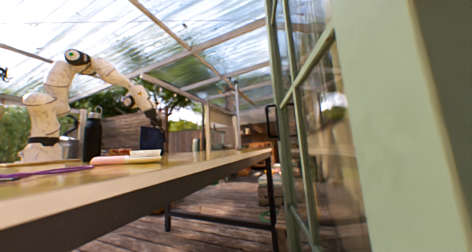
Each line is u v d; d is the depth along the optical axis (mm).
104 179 220
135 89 1025
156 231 1827
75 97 3550
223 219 1558
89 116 806
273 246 1355
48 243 166
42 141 885
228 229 1781
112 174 267
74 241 185
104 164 482
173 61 2516
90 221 201
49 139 905
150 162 469
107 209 219
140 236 1739
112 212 224
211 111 4884
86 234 196
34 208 154
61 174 308
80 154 3998
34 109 858
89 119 805
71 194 180
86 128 786
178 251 1445
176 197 339
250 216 2076
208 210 2353
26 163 760
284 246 874
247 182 4005
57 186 188
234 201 2677
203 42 2291
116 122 3862
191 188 388
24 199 149
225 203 2604
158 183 301
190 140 7485
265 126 6165
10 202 142
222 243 1529
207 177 458
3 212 138
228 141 6709
